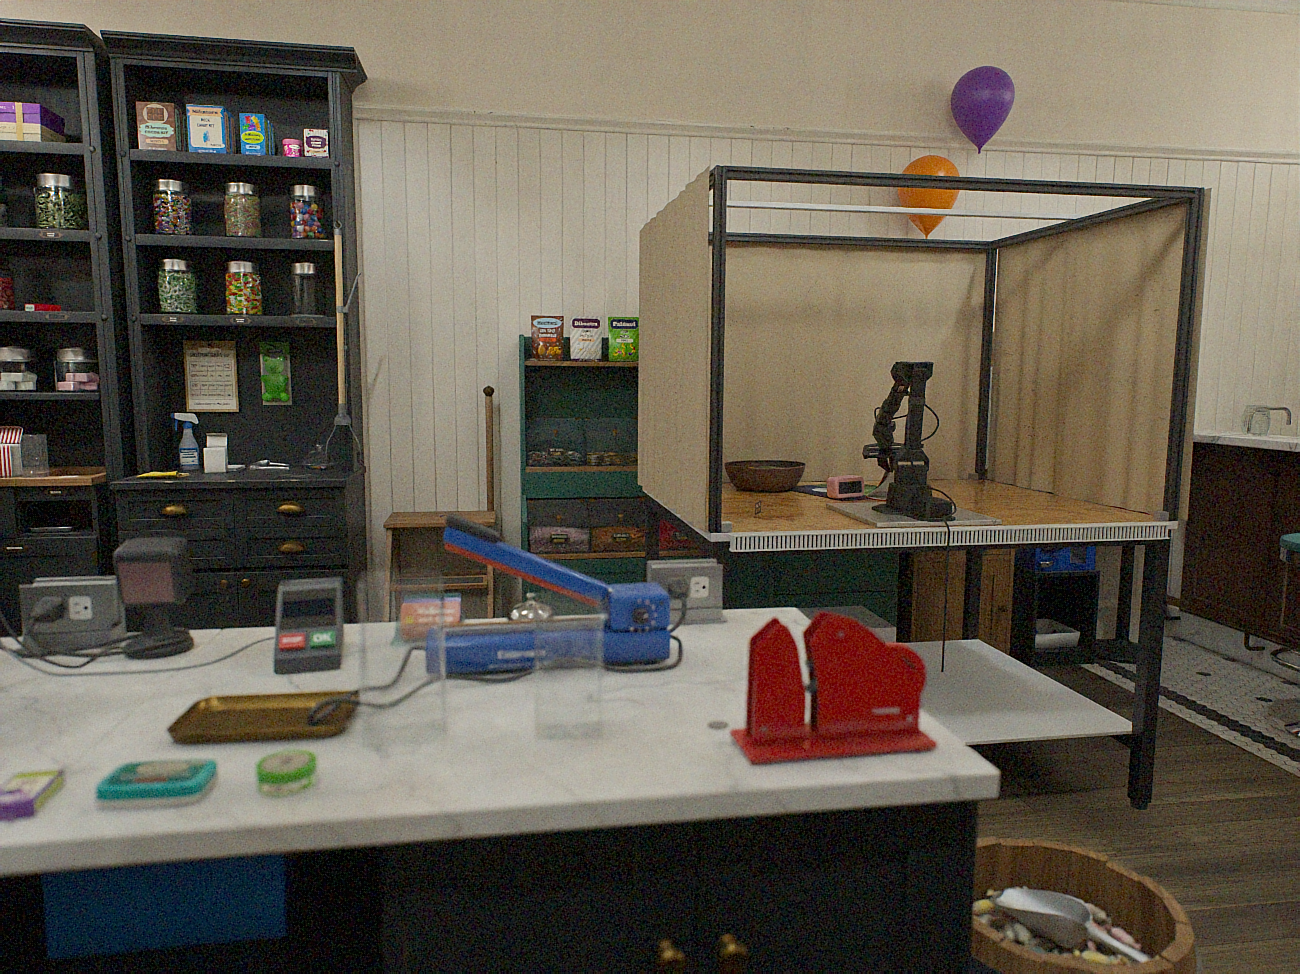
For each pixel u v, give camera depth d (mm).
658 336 2959
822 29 3933
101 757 930
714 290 2308
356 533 3616
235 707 1055
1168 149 4238
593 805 843
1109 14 4136
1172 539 4519
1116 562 4484
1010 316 3478
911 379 2616
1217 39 4236
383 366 3805
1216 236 4357
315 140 3420
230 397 3695
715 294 2310
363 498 3807
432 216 3764
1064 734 2722
